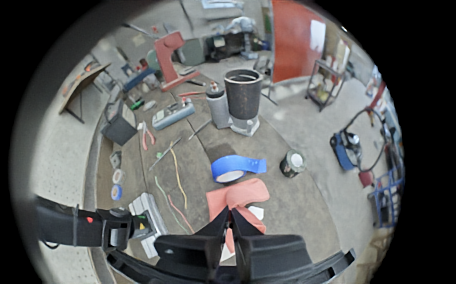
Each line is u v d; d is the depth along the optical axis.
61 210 0.058
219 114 0.278
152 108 0.509
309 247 0.167
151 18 0.861
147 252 0.230
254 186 0.212
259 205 0.249
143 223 0.227
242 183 0.277
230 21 1.478
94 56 0.367
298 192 0.229
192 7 0.851
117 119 0.363
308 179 0.230
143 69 0.952
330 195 0.787
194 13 1.080
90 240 0.088
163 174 0.348
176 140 0.384
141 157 0.411
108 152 0.460
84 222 0.086
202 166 0.323
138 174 0.380
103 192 0.341
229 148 0.320
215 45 1.836
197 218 0.276
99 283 0.112
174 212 0.296
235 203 0.108
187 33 1.714
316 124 1.108
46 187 0.094
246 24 1.109
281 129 1.238
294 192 0.233
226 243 0.153
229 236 0.158
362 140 0.669
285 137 1.188
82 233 0.078
